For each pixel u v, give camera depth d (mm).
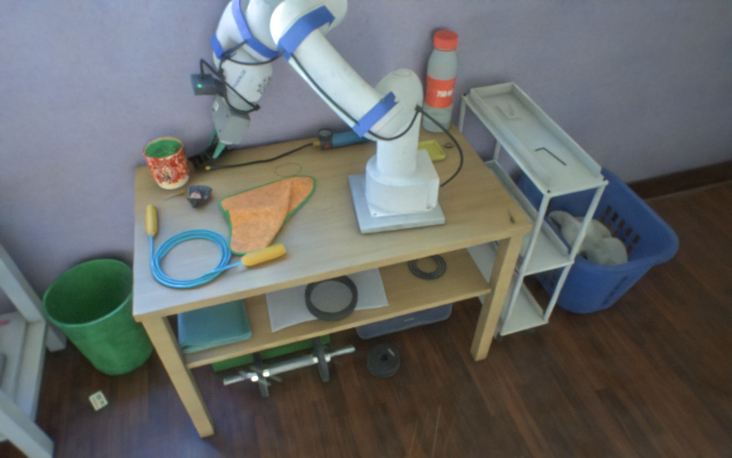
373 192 1052
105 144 1170
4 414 1085
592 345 1478
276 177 1182
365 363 1435
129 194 1276
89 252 1360
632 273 1404
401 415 1327
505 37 1288
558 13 1286
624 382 1395
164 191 1146
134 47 1047
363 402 1352
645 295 1608
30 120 1085
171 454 1255
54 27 980
